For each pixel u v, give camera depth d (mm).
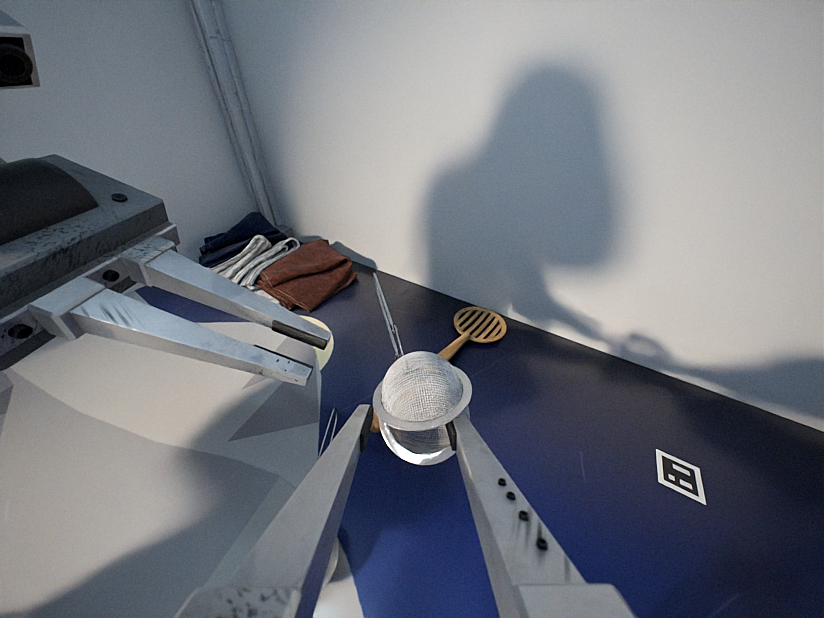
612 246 373
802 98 241
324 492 87
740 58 247
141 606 224
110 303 129
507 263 464
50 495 281
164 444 323
